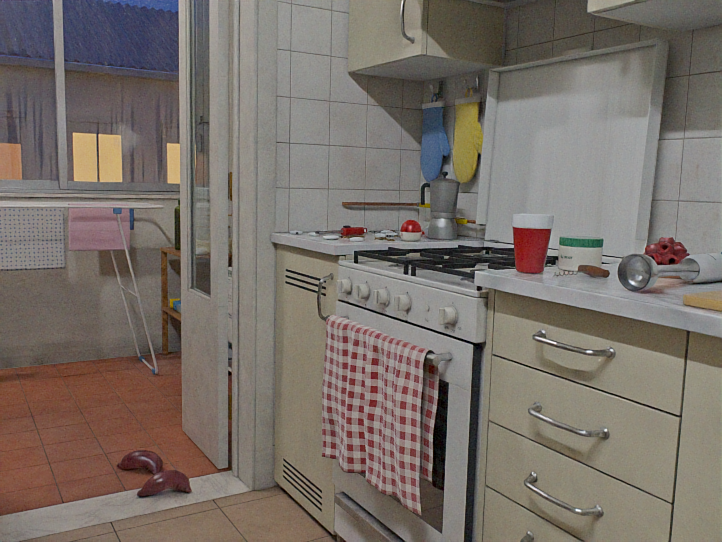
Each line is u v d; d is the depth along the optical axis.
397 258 1.880
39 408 3.212
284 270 2.287
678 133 1.691
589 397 1.234
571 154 1.911
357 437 1.754
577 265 1.456
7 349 3.848
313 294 2.112
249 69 2.265
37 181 3.897
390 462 1.632
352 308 1.882
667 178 1.722
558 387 1.297
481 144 2.242
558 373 1.295
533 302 1.343
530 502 1.374
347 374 1.795
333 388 1.852
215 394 2.562
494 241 2.170
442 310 1.495
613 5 1.440
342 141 2.430
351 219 2.488
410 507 1.556
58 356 3.989
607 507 1.211
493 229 2.180
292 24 2.281
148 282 4.200
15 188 3.816
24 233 3.625
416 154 2.597
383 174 2.533
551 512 1.326
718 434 1.028
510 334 1.402
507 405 1.419
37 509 2.242
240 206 2.389
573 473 1.275
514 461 1.409
